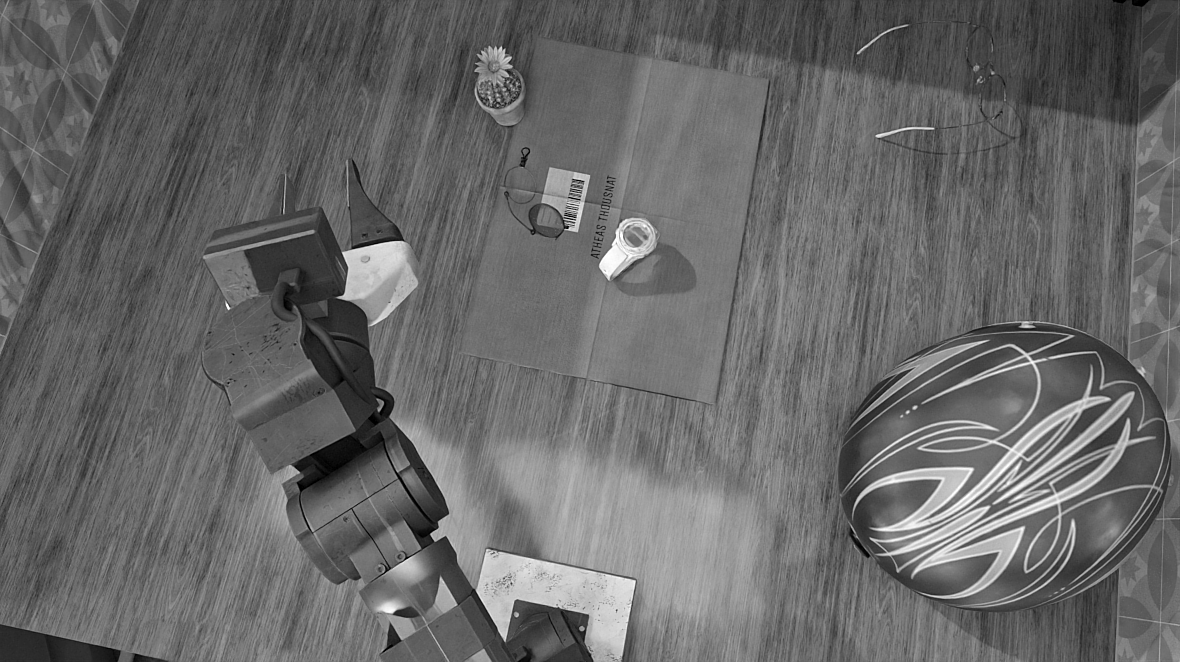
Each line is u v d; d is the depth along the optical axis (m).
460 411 0.889
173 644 0.827
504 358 0.900
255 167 0.956
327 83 0.984
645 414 0.891
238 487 0.866
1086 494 0.620
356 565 0.418
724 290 0.923
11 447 0.873
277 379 0.402
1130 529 0.635
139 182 0.950
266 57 0.992
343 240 0.936
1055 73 1.001
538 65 0.990
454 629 0.420
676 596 0.845
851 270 0.935
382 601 0.416
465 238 0.938
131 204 0.943
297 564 0.848
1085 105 0.991
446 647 0.418
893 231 0.948
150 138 0.964
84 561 0.846
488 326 0.909
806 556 0.857
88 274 0.922
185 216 0.940
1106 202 0.960
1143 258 0.922
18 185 0.876
